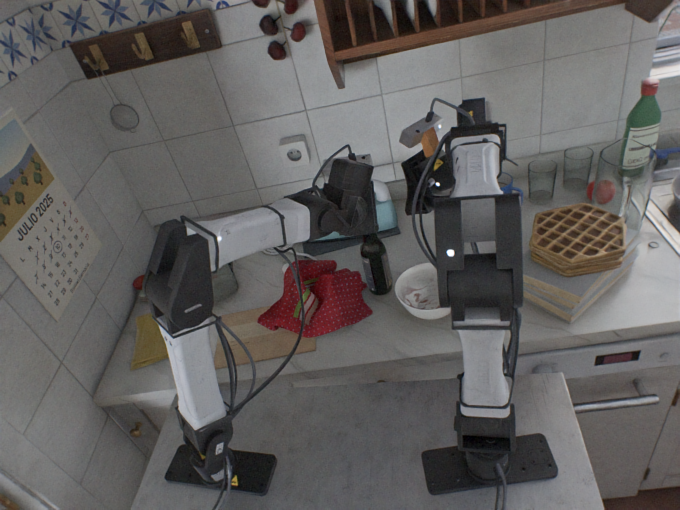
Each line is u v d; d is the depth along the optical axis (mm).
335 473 827
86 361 1144
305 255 1342
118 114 1237
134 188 1461
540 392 857
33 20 1152
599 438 1241
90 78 1234
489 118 782
